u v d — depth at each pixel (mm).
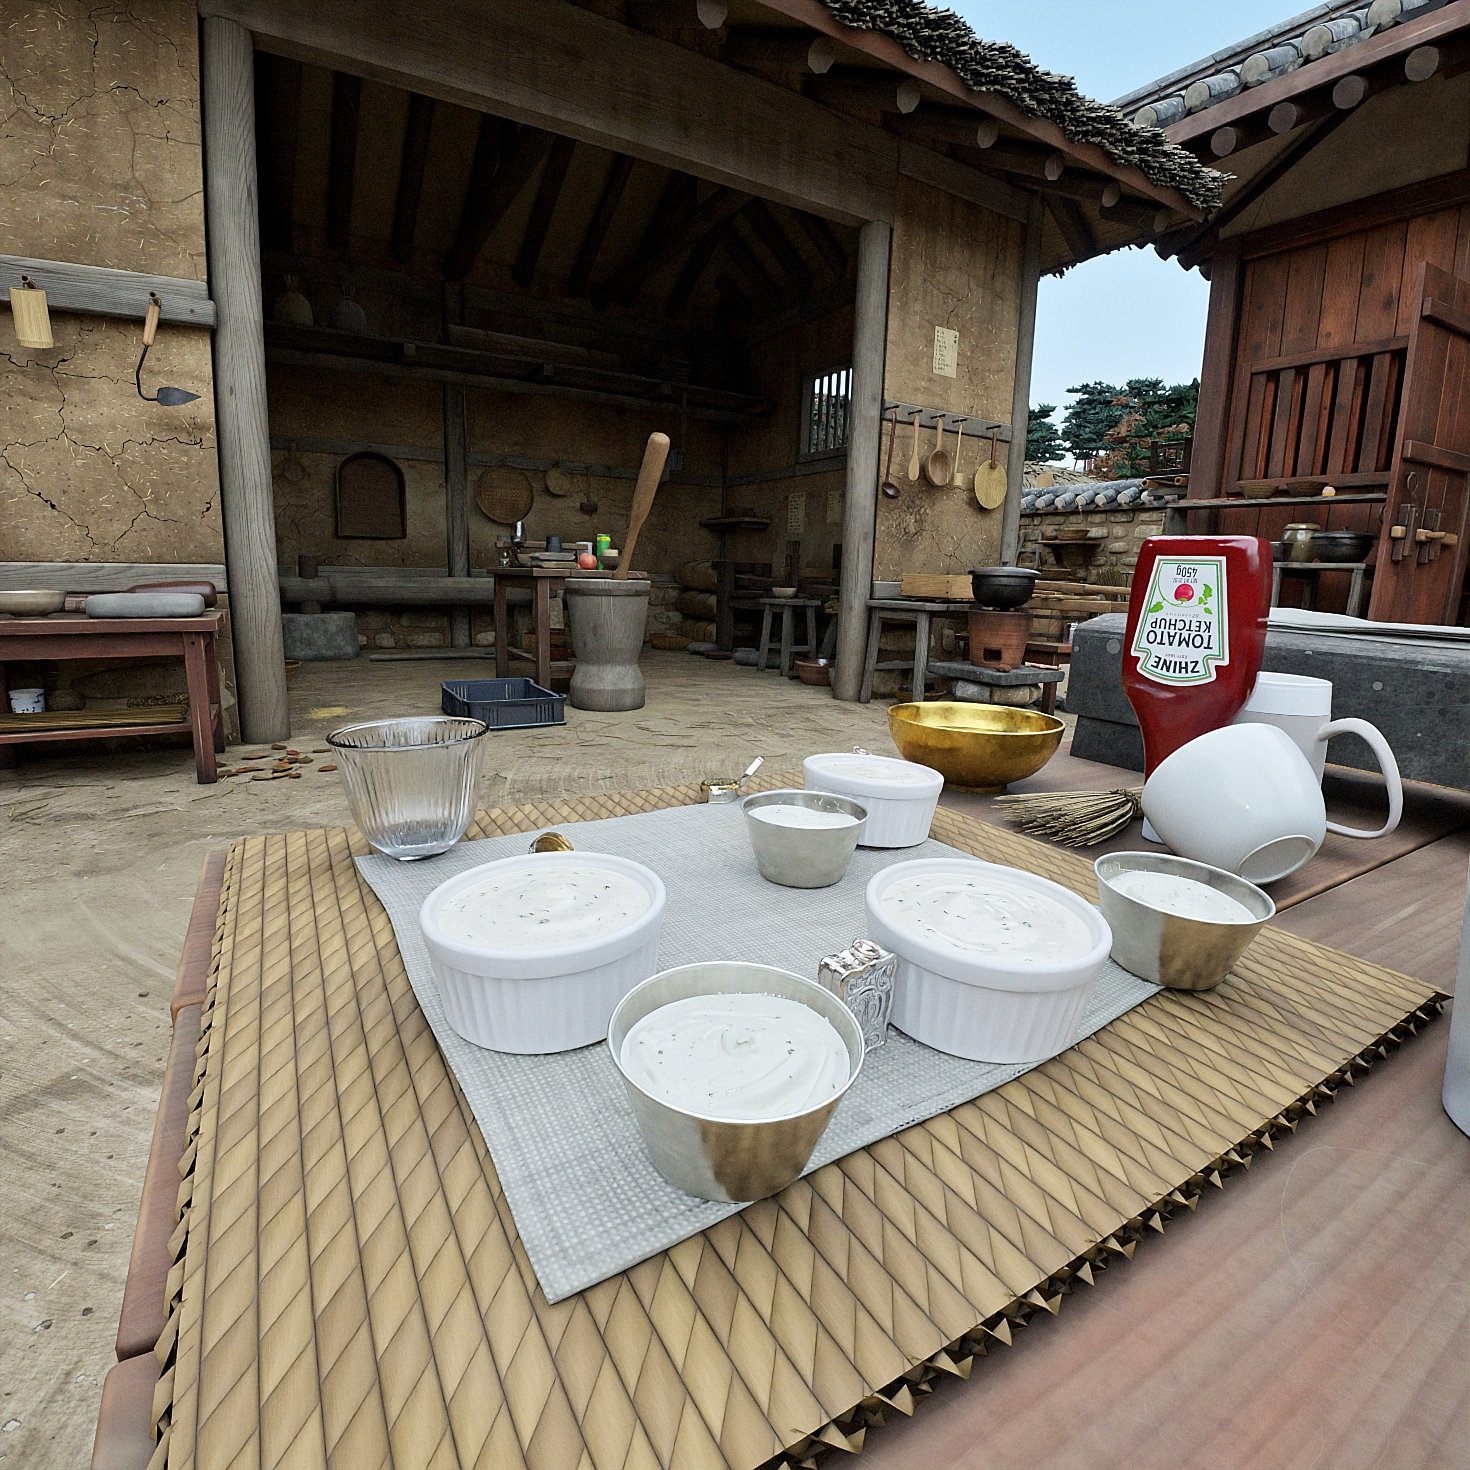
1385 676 548
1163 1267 191
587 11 2603
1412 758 537
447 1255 179
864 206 3324
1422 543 3545
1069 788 663
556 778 2220
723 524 6493
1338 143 4029
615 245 5510
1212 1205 211
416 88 2462
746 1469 135
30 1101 806
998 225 3751
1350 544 3746
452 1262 177
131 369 2178
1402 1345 167
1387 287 3936
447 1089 239
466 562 5699
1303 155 4183
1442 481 3553
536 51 2548
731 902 382
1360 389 4170
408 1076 244
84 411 2140
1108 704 748
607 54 2666
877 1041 264
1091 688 763
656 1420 144
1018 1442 149
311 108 4135
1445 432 3489
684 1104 190
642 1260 179
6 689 2076
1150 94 3983
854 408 3558
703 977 239
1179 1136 226
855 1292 173
